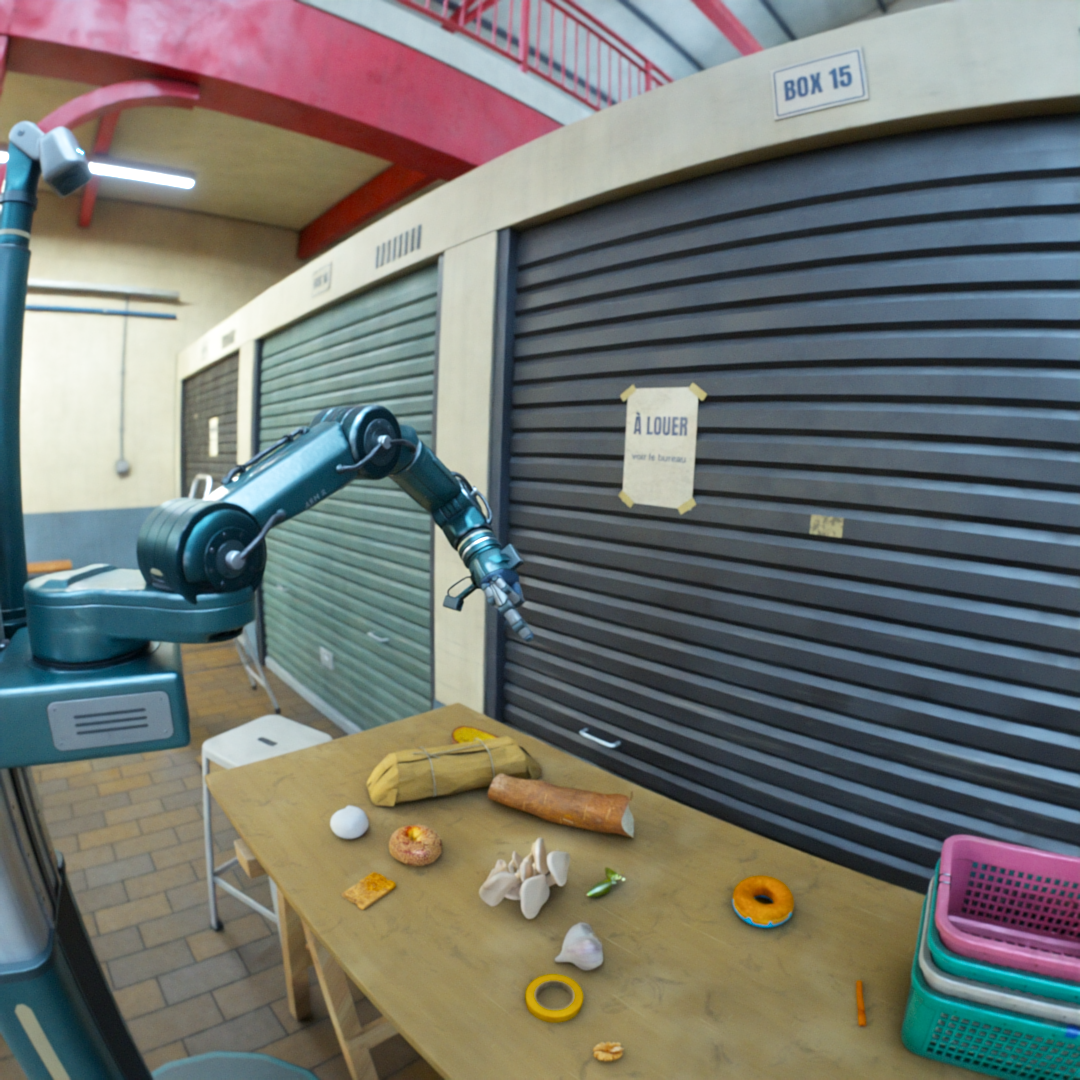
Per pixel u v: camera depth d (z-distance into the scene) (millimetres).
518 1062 527
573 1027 580
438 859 909
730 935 731
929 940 479
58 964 429
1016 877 554
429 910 783
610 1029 576
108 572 531
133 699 460
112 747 451
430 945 711
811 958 667
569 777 1203
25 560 572
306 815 998
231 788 1053
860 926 716
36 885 444
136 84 1994
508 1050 544
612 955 703
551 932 749
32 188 499
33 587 454
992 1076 415
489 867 896
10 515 544
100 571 525
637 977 661
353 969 651
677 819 1043
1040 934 521
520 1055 537
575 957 668
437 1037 556
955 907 596
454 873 875
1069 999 368
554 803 1013
